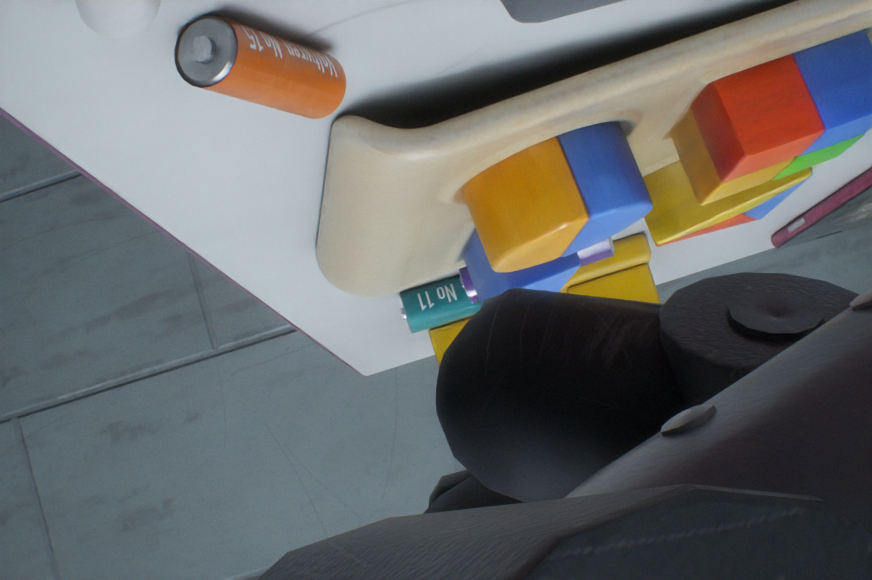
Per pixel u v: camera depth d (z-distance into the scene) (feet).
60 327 5.228
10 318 5.247
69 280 5.251
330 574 0.171
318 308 2.179
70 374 5.201
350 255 1.638
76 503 5.133
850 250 5.062
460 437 0.350
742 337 0.330
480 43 1.240
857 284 5.044
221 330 5.184
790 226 2.745
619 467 0.177
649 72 1.311
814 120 1.396
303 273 1.913
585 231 1.407
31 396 5.200
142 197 1.375
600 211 1.358
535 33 1.257
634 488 0.169
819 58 1.410
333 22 1.093
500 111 1.289
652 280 2.360
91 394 5.185
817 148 1.468
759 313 0.338
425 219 1.513
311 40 1.116
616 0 1.028
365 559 0.167
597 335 0.340
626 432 0.332
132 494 5.123
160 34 1.015
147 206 1.408
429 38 1.190
